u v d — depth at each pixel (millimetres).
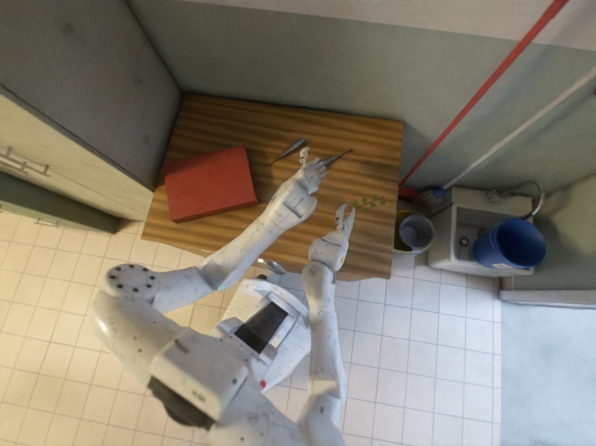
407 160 1457
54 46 629
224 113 1158
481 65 837
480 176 1494
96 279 1845
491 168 1397
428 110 1066
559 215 1454
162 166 1104
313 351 713
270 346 856
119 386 1689
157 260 1870
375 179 1081
